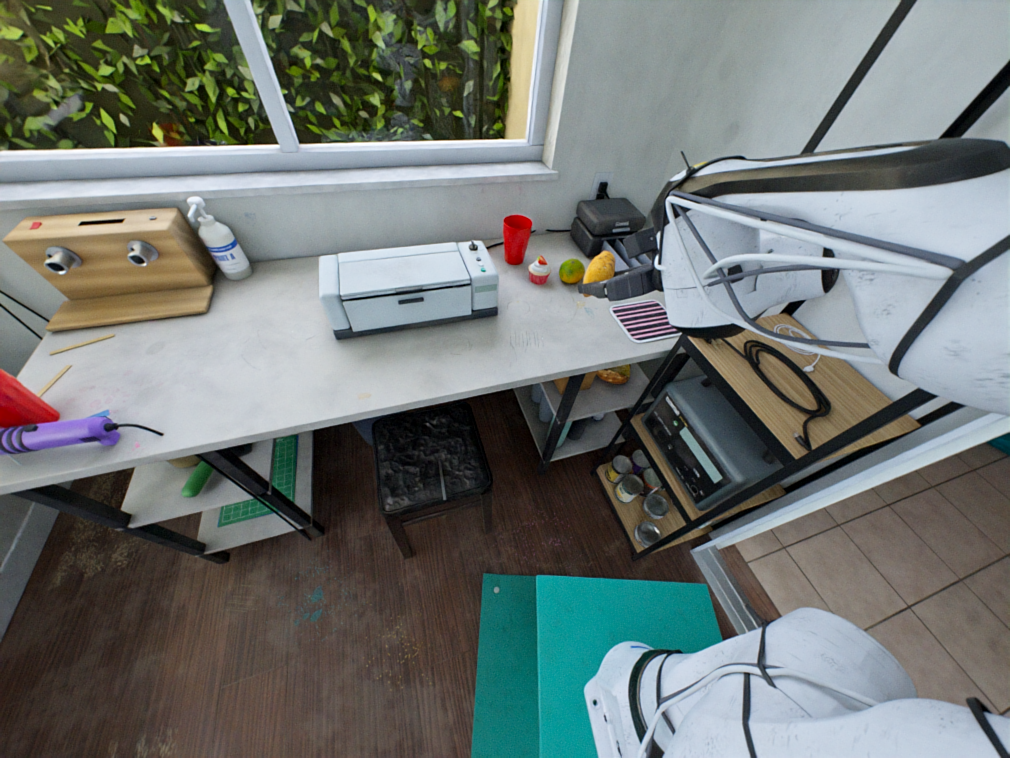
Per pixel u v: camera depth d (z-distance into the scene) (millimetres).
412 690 1022
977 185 172
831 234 207
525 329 924
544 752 515
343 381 774
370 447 1492
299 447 1319
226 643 1058
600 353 888
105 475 1338
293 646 1064
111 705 957
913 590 1295
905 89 646
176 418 688
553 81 978
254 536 1118
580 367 854
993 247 155
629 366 1231
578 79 928
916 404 462
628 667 518
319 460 1439
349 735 955
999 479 1626
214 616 1095
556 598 639
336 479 1395
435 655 1075
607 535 1337
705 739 276
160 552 1192
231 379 755
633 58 929
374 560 1225
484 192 1085
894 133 671
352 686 1019
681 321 391
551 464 1505
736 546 1348
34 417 628
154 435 662
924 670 1144
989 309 158
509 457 1511
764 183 262
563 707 547
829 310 831
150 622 1074
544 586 650
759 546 1353
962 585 1319
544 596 640
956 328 169
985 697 1111
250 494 888
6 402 587
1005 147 175
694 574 1274
